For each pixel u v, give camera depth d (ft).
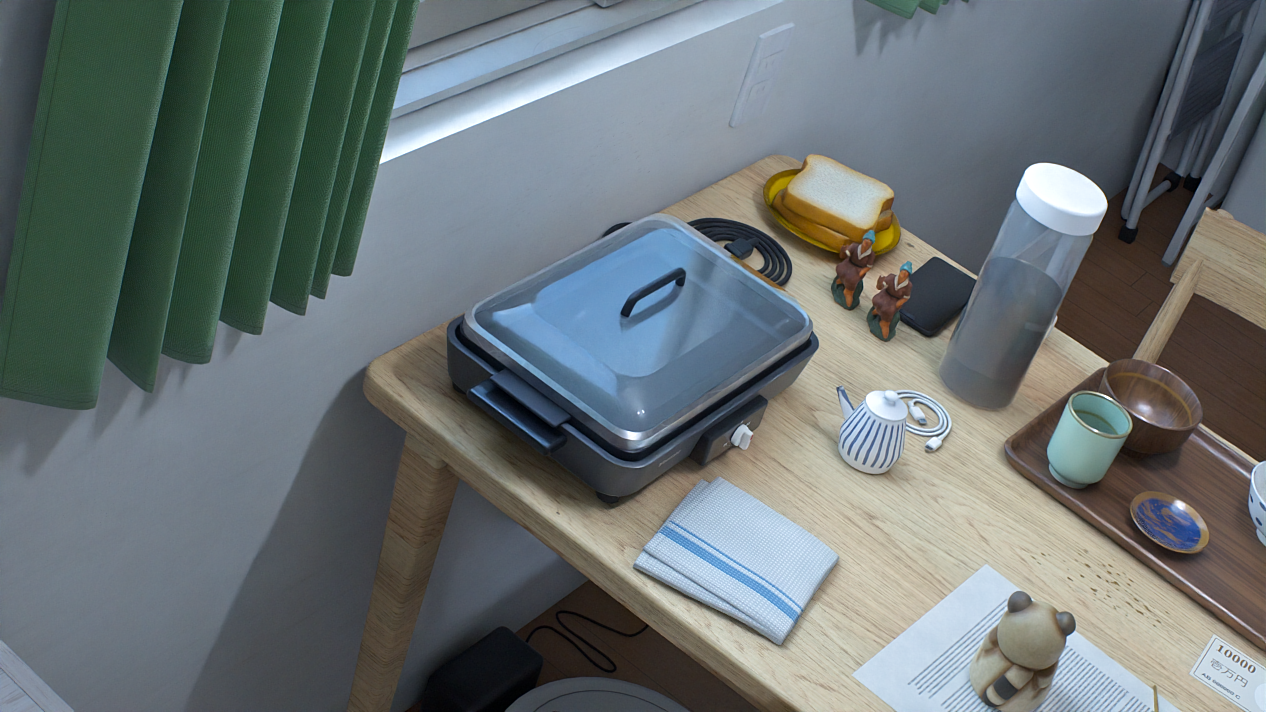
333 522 6.316
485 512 7.309
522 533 7.737
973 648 5.559
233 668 6.308
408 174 5.476
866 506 5.945
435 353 5.941
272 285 4.866
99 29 3.780
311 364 5.629
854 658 5.388
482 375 5.647
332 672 6.981
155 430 5.138
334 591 6.615
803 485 5.939
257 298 4.707
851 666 5.358
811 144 7.922
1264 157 12.066
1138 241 12.768
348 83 4.427
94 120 3.912
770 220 7.121
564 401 5.521
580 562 5.479
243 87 4.126
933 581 5.750
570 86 5.966
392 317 5.871
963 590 5.754
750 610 5.367
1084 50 10.512
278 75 4.300
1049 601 5.827
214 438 5.412
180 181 4.127
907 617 5.588
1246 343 12.112
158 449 5.203
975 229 10.713
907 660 5.440
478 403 5.547
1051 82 10.325
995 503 6.143
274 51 4.268
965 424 6.442
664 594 5.379
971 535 5.977
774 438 6.086
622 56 6.213
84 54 3.817
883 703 5.276
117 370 4.839
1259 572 6.223
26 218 4.046
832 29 7.415
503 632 7.885
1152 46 11.739
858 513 5.906
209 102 4.165
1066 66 10.393
